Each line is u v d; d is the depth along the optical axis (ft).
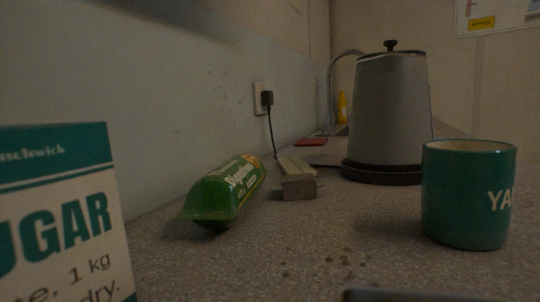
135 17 1.269
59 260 0.557
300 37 3.770
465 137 3.069
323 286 0.745
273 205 1.347
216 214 1.015
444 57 5.180
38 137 0.521
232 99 2.080
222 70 1.953
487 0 4.821
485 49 4.958
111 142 1.166
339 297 0.436
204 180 1.068
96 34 1.099
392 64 1.488
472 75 5.092
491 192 0.817
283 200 1.408
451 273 0.766
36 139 0.518
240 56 2.191
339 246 0.942
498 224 0.840
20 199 0.504
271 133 2.582
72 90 1.016
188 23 1.614
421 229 1.030
